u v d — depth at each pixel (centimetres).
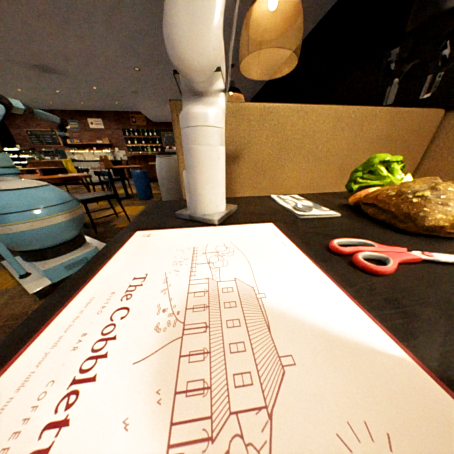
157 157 190.6
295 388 9.1
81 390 9.2
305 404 8.5
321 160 100.6
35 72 380.5
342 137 95.9
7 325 85.8
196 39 20.4
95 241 144.9
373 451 7.1
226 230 29.2
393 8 128.7
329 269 18.8
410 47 30.4
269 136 89.5
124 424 8.0
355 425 7.8
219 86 28.5
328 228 29.5
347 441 7.4
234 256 21.4
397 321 12.8
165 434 7.6
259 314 13.4
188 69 22.4
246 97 453.2
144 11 185.2
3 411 8.4
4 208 85.3
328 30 190.4
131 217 244.3
